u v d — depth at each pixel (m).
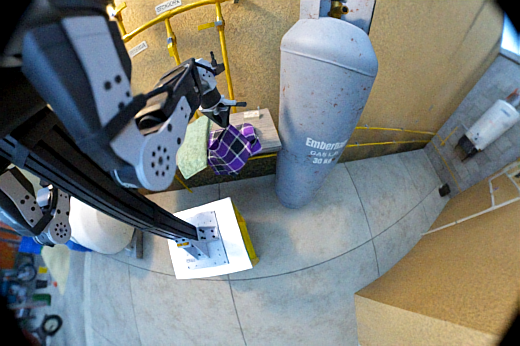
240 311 0.629
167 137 0.123
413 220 0.831
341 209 1.019
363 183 1.128
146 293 0.579
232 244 0.502
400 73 0.395
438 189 0.945
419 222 0.796
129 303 0.448
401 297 0.254
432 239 0.487
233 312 0.620
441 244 0.324
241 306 0.654
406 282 0.332
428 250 0.418
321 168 0.536
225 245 0.499
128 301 0.457
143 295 0.557
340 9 0.115
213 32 0.283
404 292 0.270
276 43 0.369
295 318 0.580
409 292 0.241
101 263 0.579
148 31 0.170
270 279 0.777
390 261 0.688
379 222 0.910
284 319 0.583
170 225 0.297
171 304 0.582
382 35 0.238
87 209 0.292
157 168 0.109
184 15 0.182
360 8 0.111
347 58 0.177
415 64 0.293
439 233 0.453
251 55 0.408
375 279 0.640
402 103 0.608
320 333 0.463
